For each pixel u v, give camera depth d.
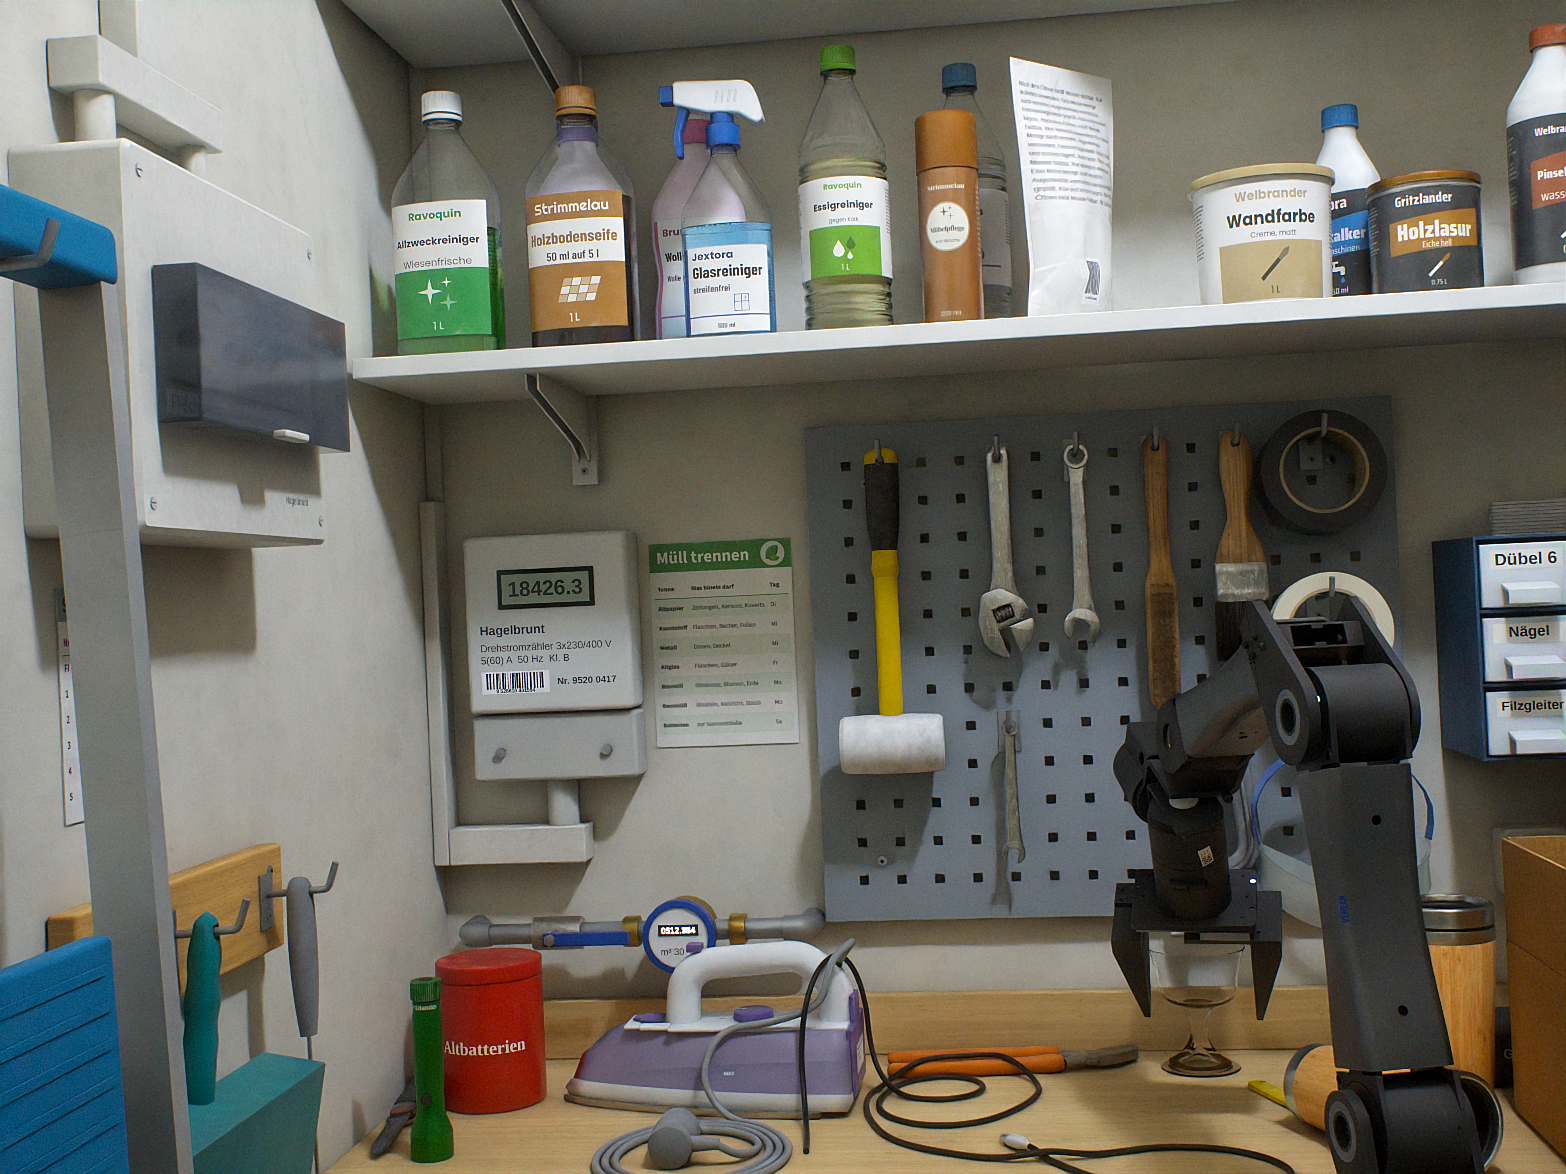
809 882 1.804
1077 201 1.582
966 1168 1.417
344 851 1.569
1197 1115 1.531
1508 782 1.724
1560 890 1.343
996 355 1.648
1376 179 1.636
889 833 1.776
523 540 1.781
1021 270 1.781
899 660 1.723
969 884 1.766
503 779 1.792
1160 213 1.765
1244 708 1.278
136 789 0.998
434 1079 1.500
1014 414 1.781
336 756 1.560
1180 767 1.400
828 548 1.784
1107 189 1.615
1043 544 1.759
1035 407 1.779
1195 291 1.760
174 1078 1.003
